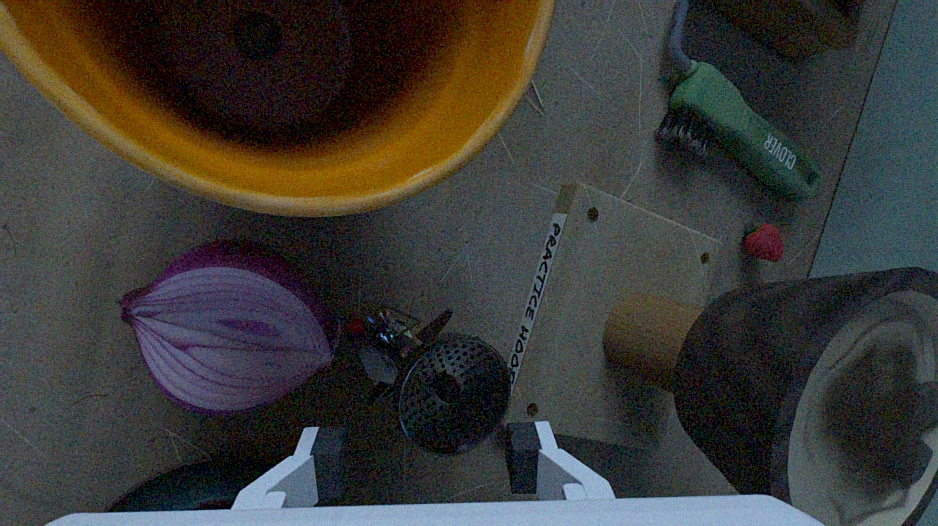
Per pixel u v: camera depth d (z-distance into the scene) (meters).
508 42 0.161
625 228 0.317
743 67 0.362
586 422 0.328
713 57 0.349
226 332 0.211
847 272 0.399
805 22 0.327
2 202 0.209
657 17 0.326
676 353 0.272
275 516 0.132
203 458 0.238
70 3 0.138
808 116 0.397
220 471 0.246
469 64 0.176
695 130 0.333
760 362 0.184
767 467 0.169
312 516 0.131
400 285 0.283
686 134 0.326
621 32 0.316
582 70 0.309
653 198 0.346
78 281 0.223
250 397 0.204
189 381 0.197
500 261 0.306
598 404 0.330
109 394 0.234
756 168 0.364
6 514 0.225
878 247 0.385
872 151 0.405
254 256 0.202
